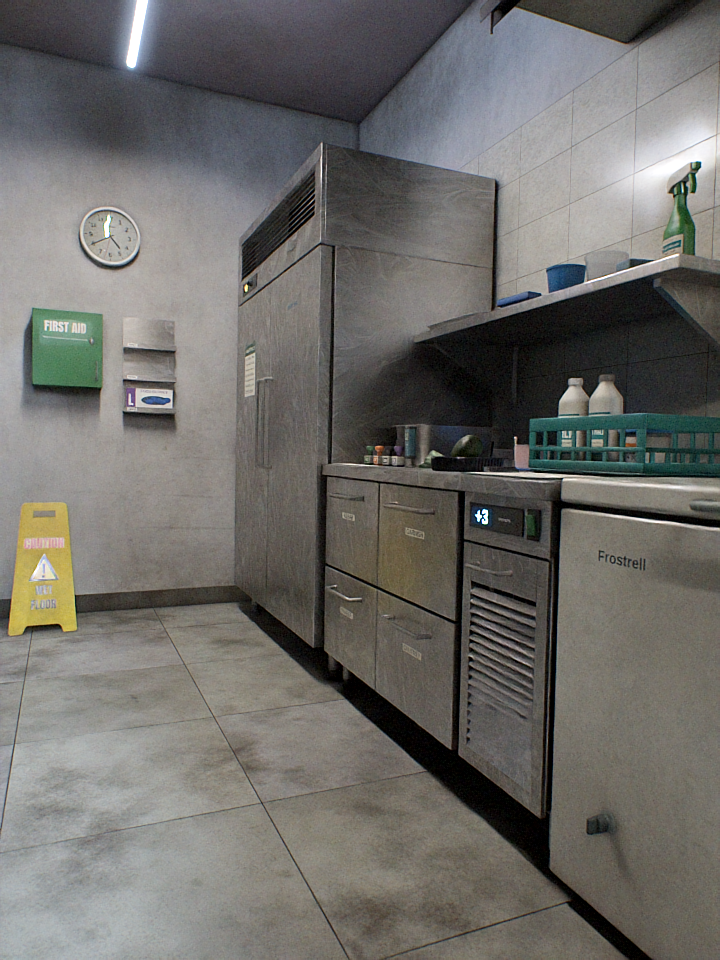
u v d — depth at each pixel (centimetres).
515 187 273.9
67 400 360.6
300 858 151.2
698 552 107.6
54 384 345.0
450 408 279.5
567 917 133.8
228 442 395.6
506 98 279.7
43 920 129.9
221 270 389.7
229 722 225.3
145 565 380.1
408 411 271.9
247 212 394.2
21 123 346.5
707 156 192.4
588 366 235.5
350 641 233.9
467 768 196.0
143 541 379.1
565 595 136.0
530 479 145.6
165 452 381.7
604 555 126.3
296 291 279.7
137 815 167.4
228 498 397.0
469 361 265.6
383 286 265.2
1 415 348.6
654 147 209.6
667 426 154.4
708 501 100.3
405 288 269.0
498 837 161.1
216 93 384.3
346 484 237.6
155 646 309.0
